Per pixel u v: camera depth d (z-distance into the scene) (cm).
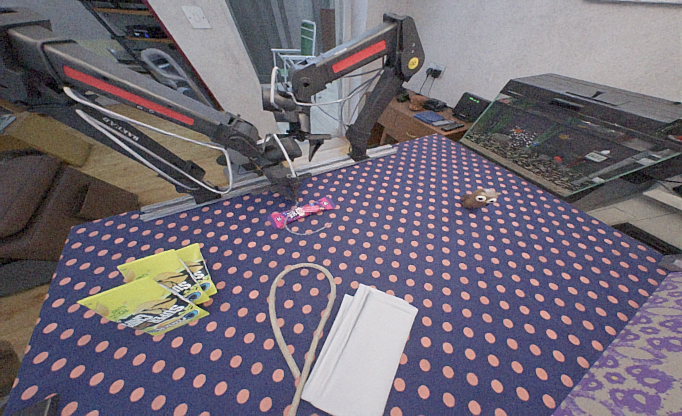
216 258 42.9
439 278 41.6
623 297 40.3
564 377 31.3
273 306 36.2
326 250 45.2
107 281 38.8
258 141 38.5
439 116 109.2
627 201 71.6
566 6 69.1
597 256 46.7
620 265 45.2
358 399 26.9
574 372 31.8
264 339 33.3
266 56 304.4
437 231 50.0
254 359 31.5
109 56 218.8
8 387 59.9
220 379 29.7
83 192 105.6
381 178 63.6
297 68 35.7
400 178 63.9
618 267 44.9
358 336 29.7
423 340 34.0
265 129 151.9
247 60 120.5
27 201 81.1
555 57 77.5
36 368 29.8
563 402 29.3
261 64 311.5
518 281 41.8
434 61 120.0
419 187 61.3
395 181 62.8
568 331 35.7
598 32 66.4
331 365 28.9
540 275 42.9
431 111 113.0
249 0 243.8
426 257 44.9
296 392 28.5
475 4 89.7
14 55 19.1
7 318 94.0
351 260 43.7
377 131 182.5
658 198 62.5
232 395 28.6
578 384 30.7
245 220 50.2
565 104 60.4
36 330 33.1
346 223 50.7
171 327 32.8
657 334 32.5
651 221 69.2
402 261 44.0
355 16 120.1
